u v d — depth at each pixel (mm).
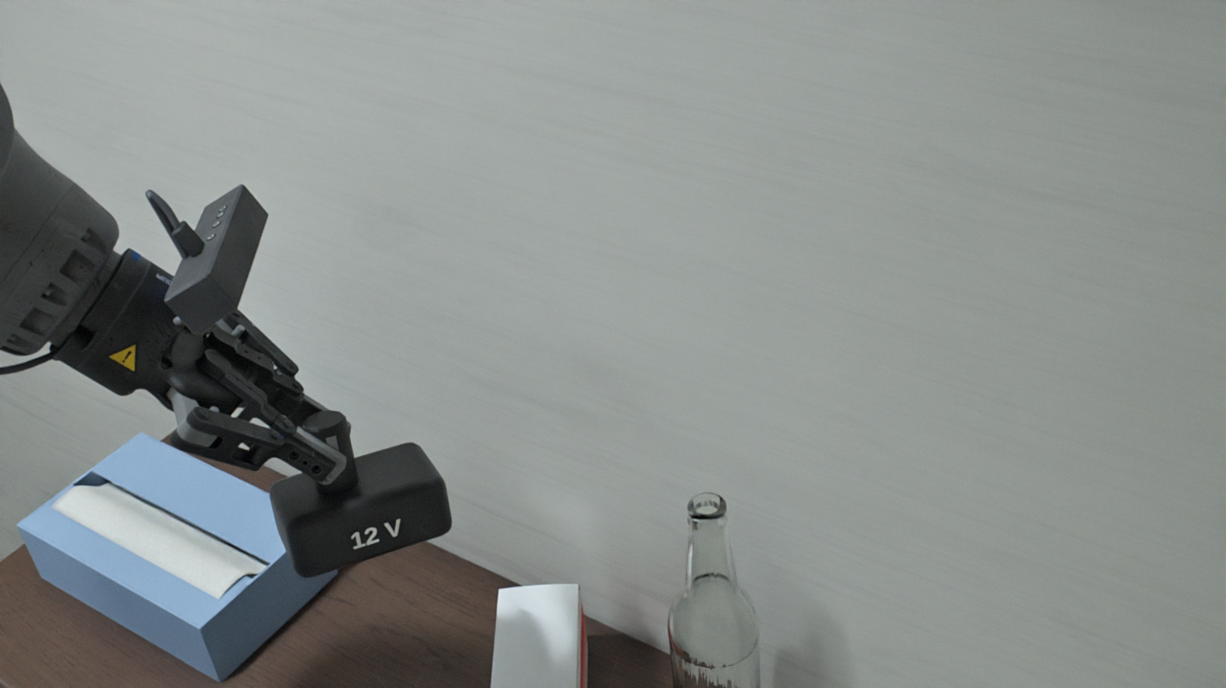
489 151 932
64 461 1697
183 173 1171
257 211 809
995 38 674
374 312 1121
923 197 750
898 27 702
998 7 664
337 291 1135
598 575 1146
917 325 802
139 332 751
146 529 1210
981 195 728
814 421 896
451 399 1127
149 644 1199
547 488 1118
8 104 698
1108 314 724
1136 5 626
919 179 745
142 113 1156
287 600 1200
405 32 915
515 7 846
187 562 1173
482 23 870
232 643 1155
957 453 840
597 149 873
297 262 1146
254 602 1163
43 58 1199
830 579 976
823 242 808
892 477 883
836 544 951
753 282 859
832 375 864
